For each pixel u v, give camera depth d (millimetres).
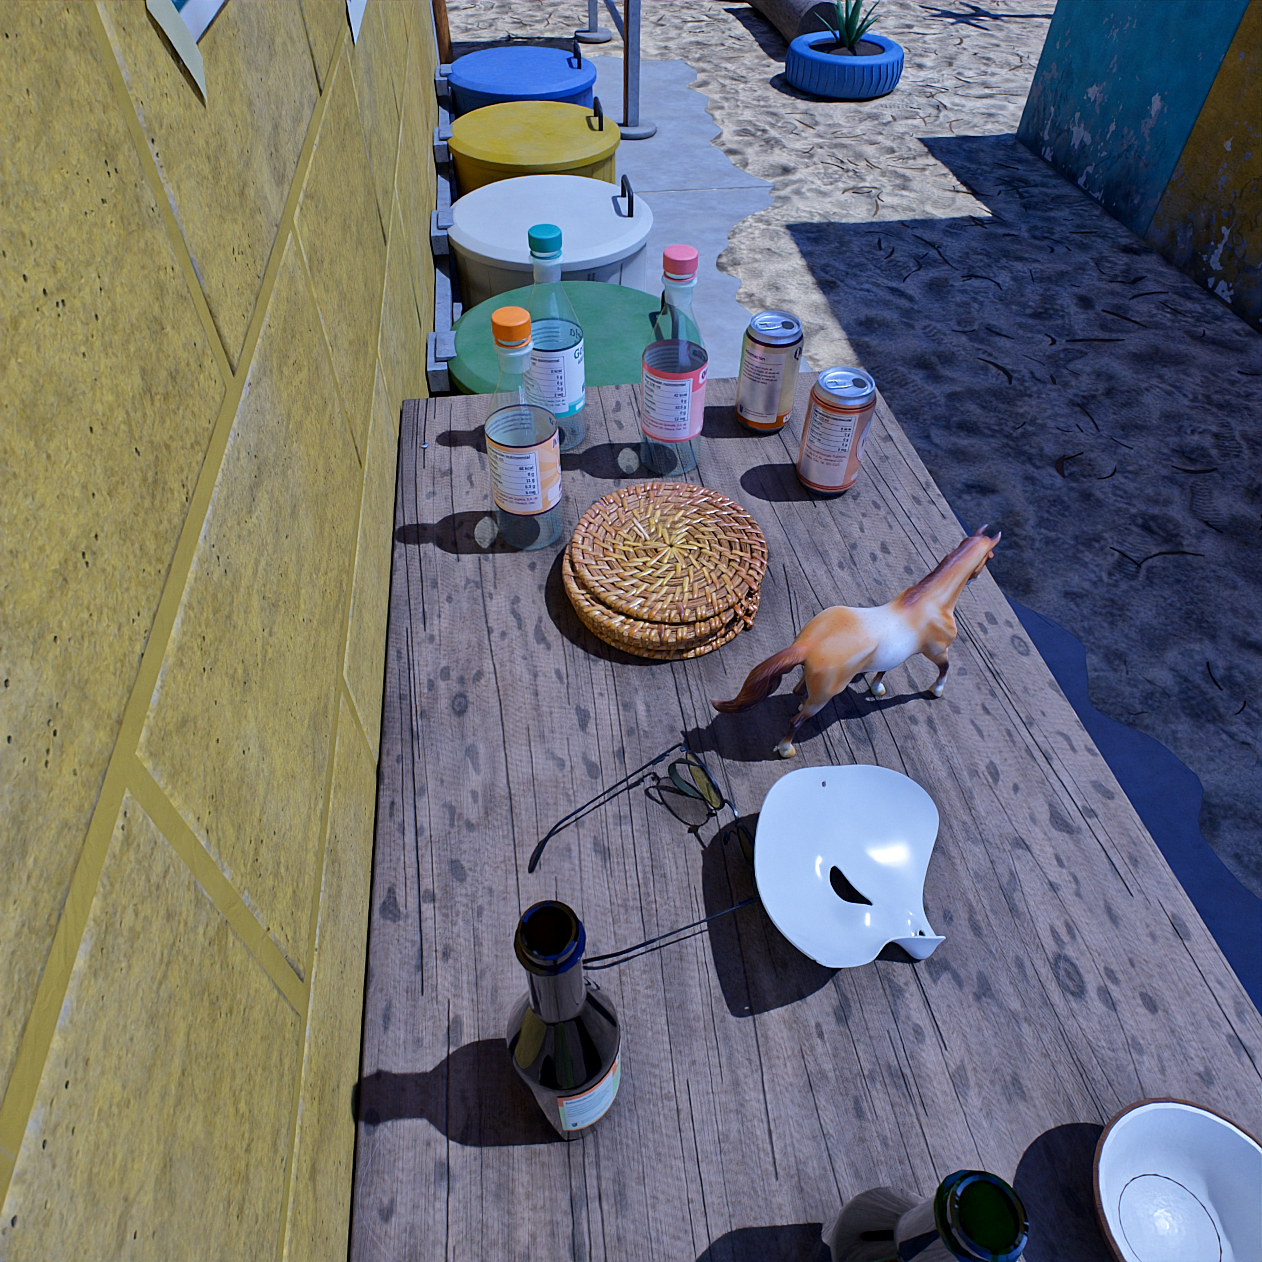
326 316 667
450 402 1028
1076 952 587
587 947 586
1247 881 1475
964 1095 526
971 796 669
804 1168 499
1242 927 1421
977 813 659
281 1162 391
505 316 700
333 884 526
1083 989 570
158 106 368
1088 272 3036
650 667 753
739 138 3881
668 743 699
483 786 670
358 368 782
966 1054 542
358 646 664
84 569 272
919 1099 525
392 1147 504
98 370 294
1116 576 1985
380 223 1030
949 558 634
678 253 782
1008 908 608
